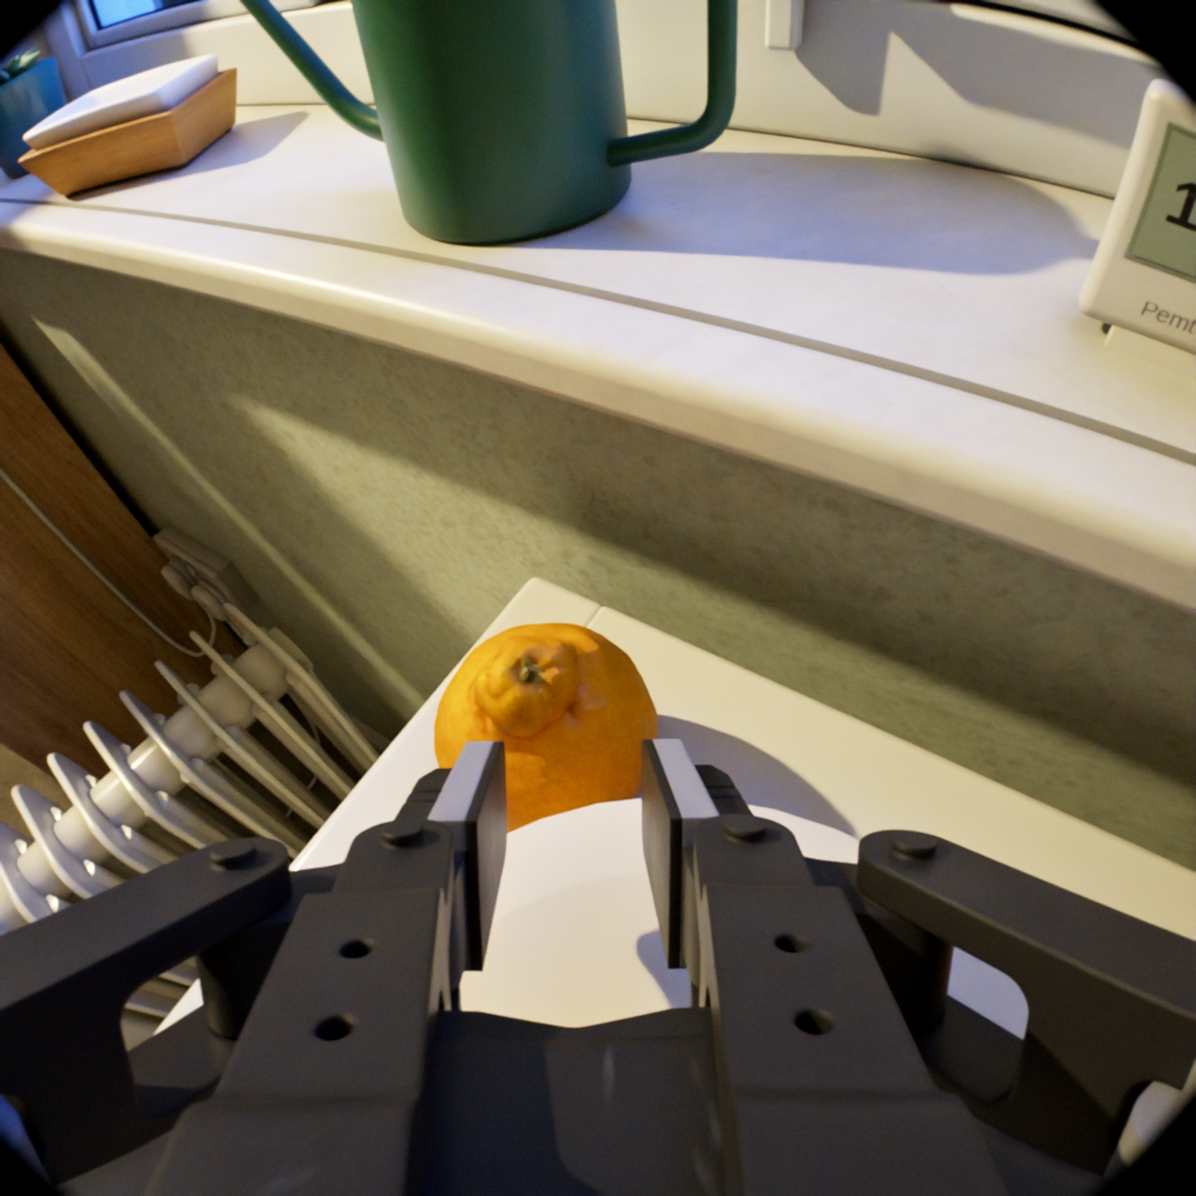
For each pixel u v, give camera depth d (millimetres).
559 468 314
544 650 179
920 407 174
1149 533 145
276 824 672
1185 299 162
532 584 296
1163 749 227
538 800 183
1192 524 142
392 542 491
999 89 238
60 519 818
